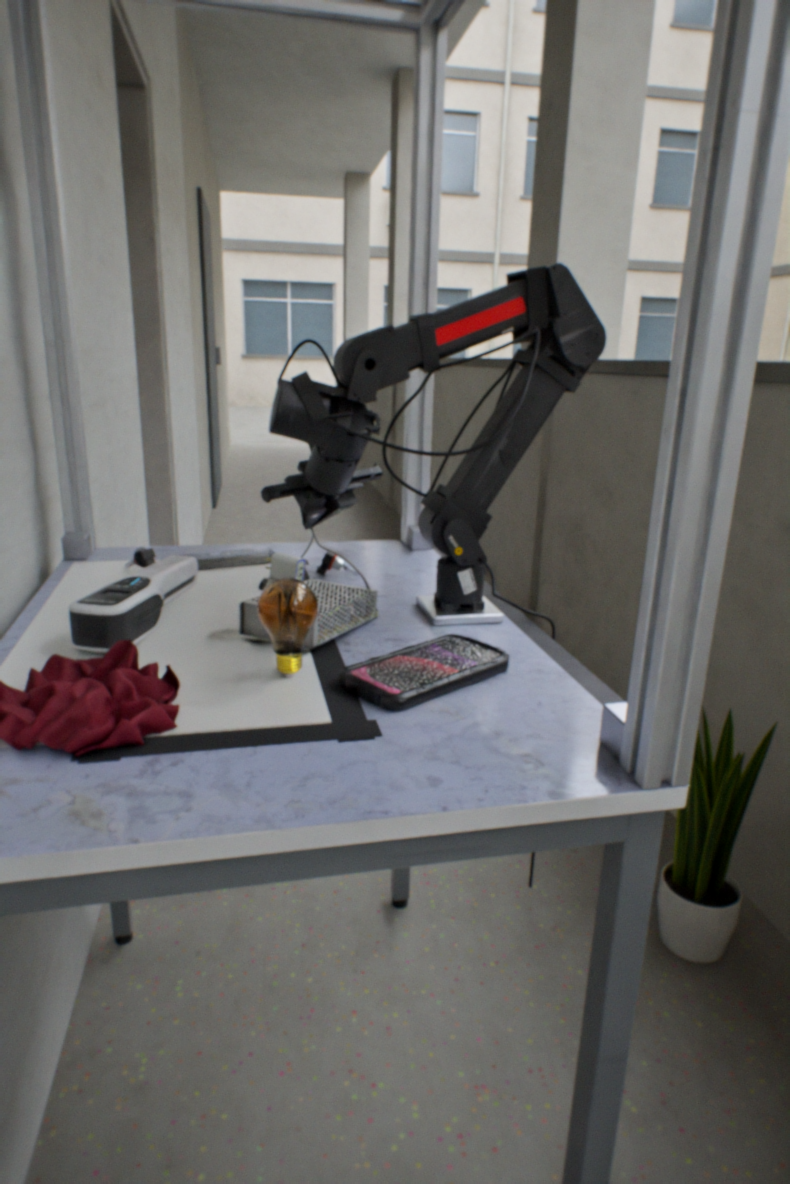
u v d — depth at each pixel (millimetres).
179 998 1337
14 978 1019
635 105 2375
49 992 1177
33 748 624
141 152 2774
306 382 834
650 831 612
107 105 1878
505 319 861
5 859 490
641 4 2293
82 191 1570
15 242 1115
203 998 1339
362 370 830
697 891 1420
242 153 7172
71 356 1138
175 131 3615
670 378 528
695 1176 1066
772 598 1522
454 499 904
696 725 578
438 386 4251
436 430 4329
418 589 1083
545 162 2546
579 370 896
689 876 1457
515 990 1373
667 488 541
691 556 533
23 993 1054
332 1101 1159
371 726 676
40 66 1025
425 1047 1255
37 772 589
